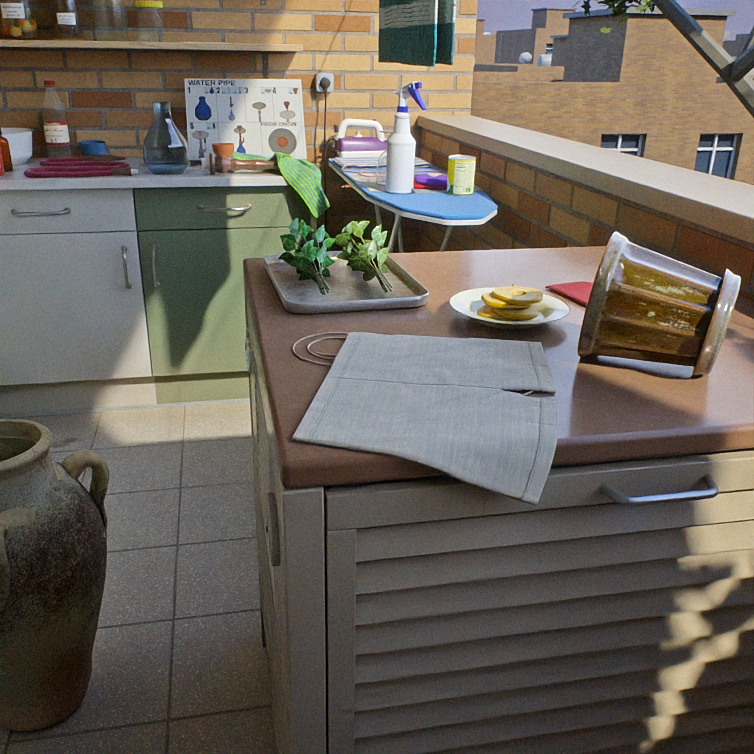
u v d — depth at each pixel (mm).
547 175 1960
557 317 1049
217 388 2880
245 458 2514
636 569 857
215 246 2607
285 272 1306
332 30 2881
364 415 790
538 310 1078
